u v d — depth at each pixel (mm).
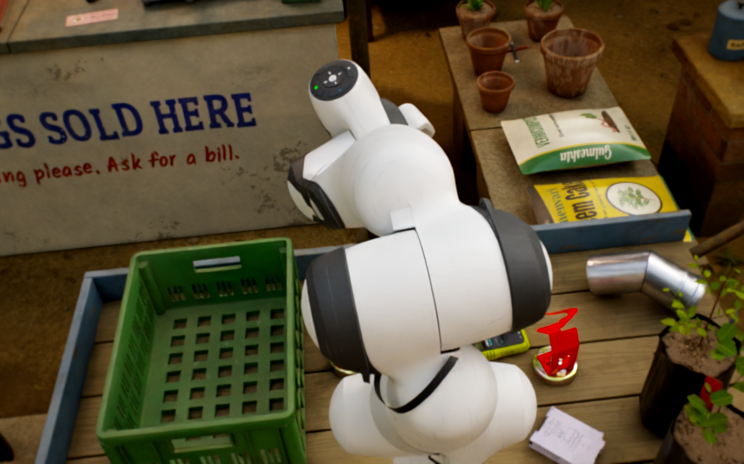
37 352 2463
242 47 2304
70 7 2328
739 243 2649
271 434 1181
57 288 2666
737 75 2401
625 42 3667
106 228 2747
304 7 2246
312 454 1284
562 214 1976
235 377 1393
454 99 3012
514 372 926
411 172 663
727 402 954
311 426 1324
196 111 2444
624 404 1322
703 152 2554
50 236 2747
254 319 1509
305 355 1436
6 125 2413
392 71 3588
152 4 2313
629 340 1423
